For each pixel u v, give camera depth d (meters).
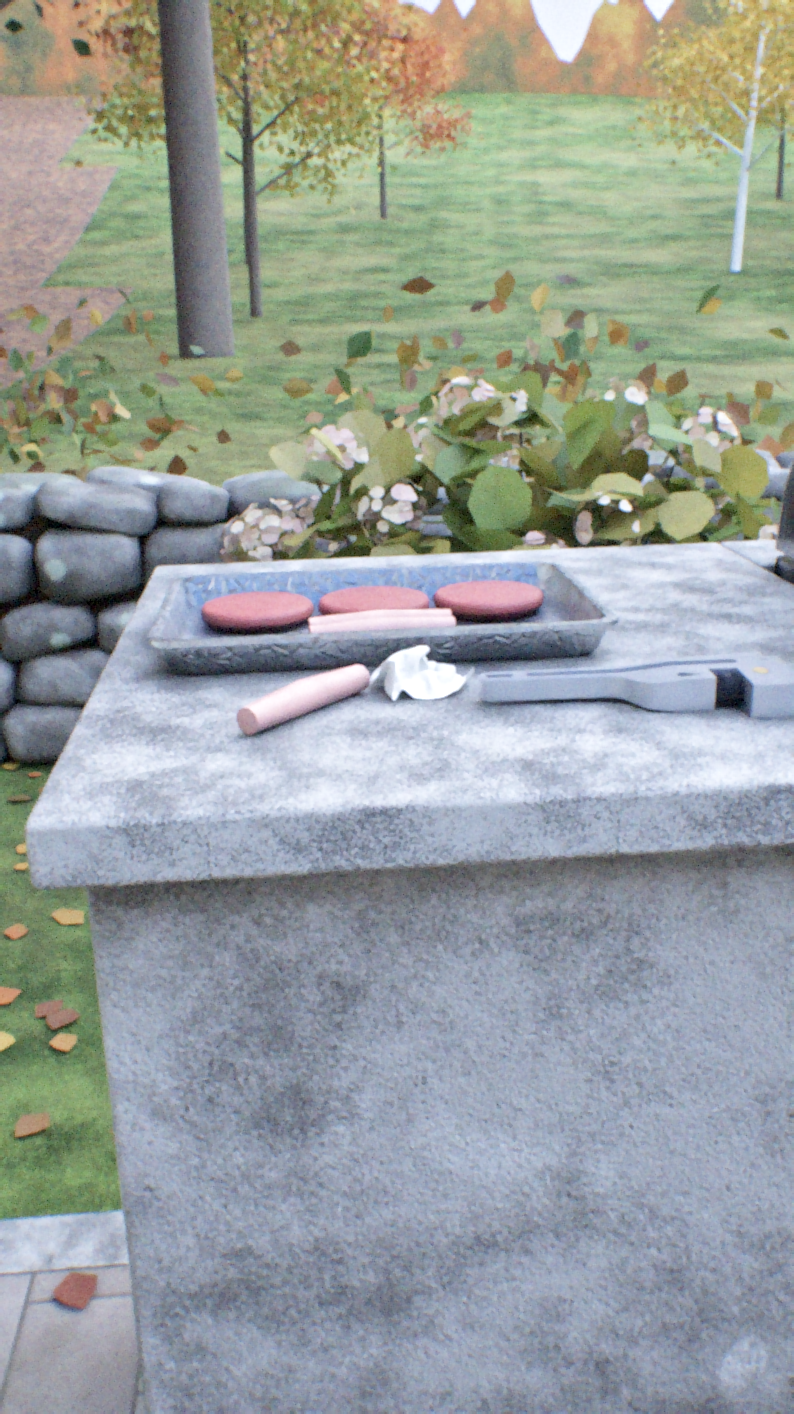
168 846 0.651
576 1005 0.748
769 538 2.641
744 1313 0.831
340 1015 0.736
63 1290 1.529
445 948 0.729
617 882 0.725
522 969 0.737
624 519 2.585
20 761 3.304
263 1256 0.785
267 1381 0.815
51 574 3.148
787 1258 0.820
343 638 0.877
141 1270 0.780
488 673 0.814
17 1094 1.928
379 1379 0.823
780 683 0.765
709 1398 0.851
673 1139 0.783
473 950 0.731
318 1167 0.768
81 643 3.305
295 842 0.657
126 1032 0.728
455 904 0.720
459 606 1.010
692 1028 0.759
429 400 4.981
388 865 0.666
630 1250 0.807
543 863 0.717
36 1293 1.532
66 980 2.254
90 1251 1.594
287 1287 0.794
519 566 1.100
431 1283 0.802
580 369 5.014
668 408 2.769
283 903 0.711
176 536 3.177
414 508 2.608
